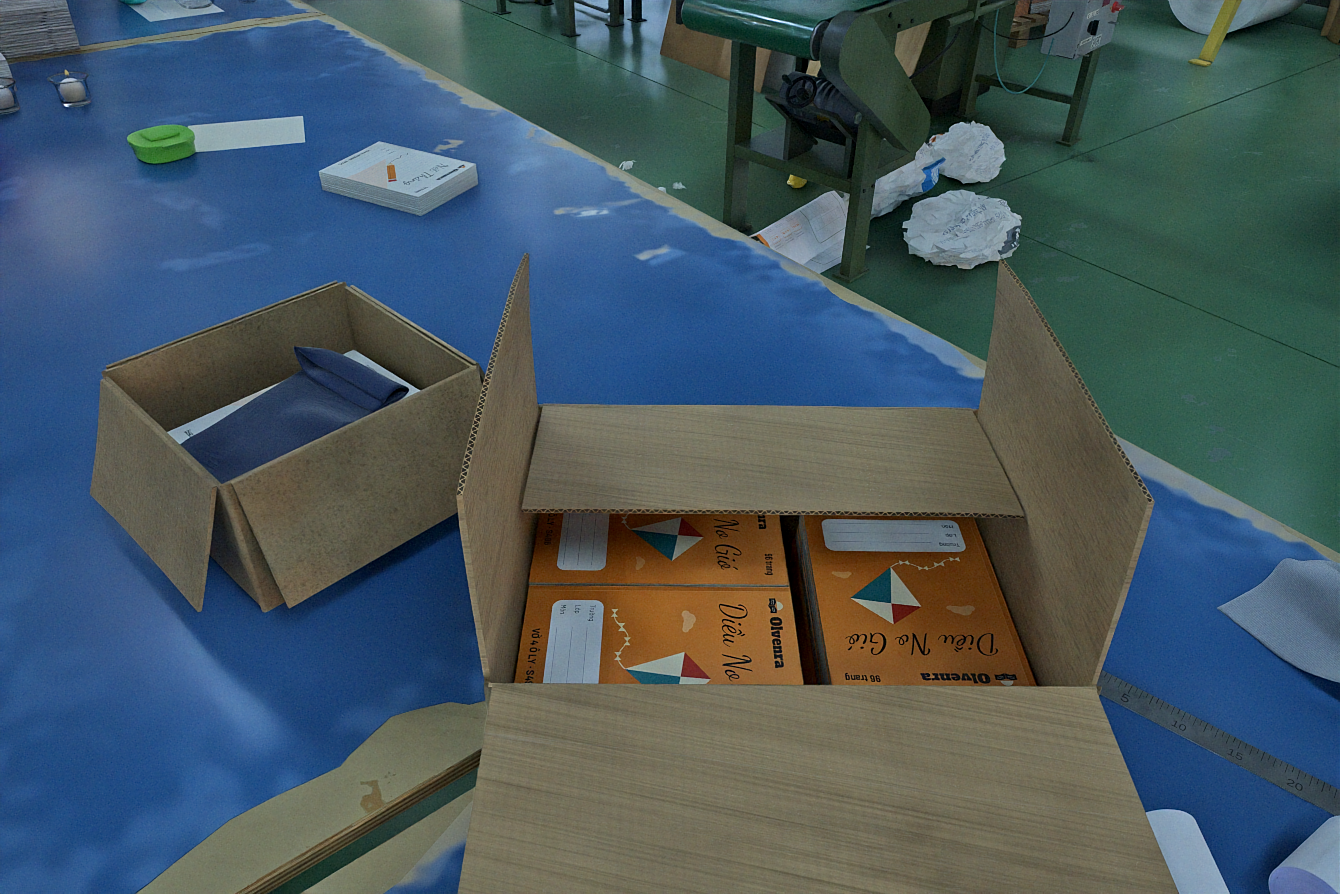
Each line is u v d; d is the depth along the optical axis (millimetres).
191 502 956
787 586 912
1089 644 732
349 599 1039
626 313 1532
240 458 1041
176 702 929
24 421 1281
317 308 1229
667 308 1547
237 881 792
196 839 819
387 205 1832
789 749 673
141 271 1616
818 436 956
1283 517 2333
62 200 1834
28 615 1013
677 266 1662
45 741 893
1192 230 3613
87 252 1667
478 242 1722
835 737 681
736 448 935
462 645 991
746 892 596
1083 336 2990
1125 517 660
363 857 810
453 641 995
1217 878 745
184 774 868
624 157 4095
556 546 947
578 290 1589
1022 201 3799
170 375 1126
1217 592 1068
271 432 1081
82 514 1139
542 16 5881
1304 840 835
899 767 663
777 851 616
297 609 1026
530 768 658
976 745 678
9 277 1592
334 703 932
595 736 678
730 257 1692
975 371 1415
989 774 660
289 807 845
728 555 941
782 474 899
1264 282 3293
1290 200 3851
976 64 4423
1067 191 3885
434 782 876
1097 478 704
